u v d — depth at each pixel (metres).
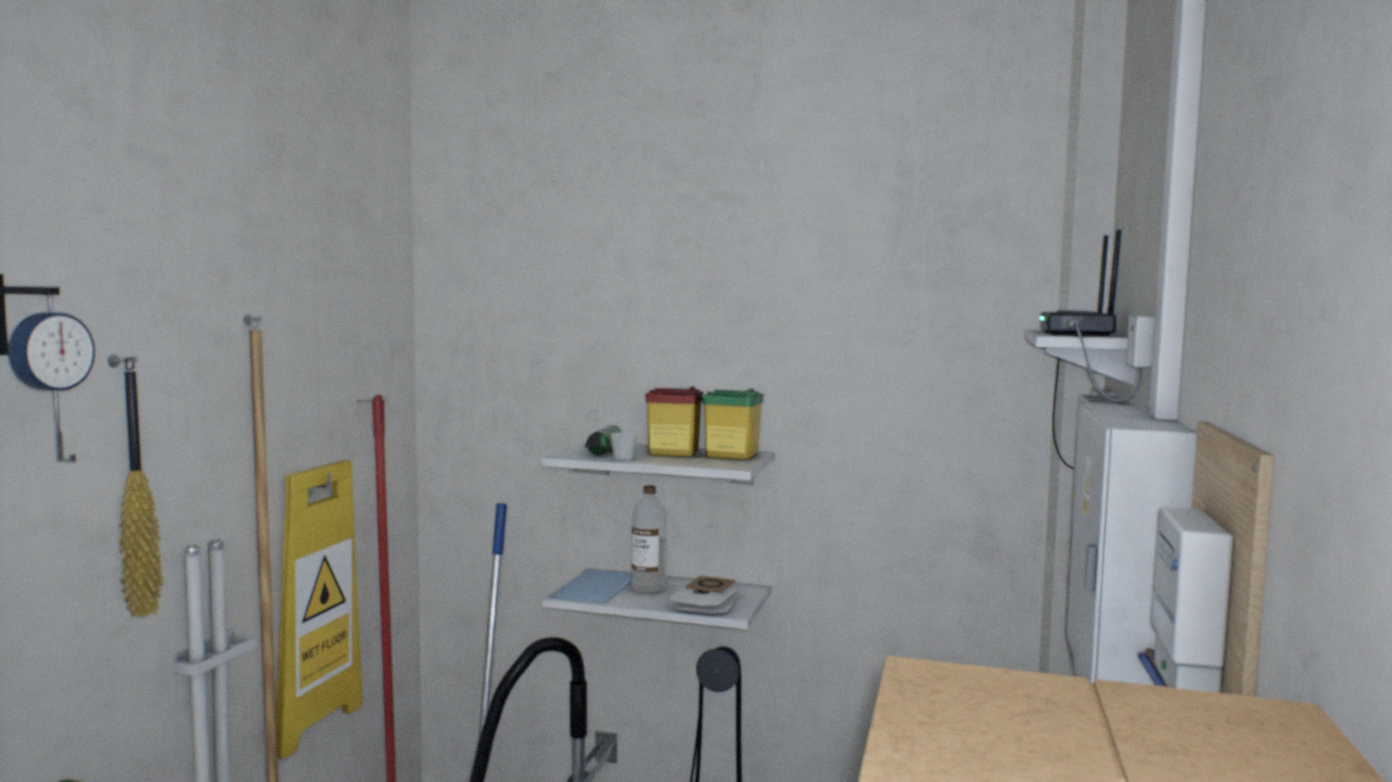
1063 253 2.008
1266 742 0.605
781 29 2.118
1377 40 0.719
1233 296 1.074
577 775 2.224
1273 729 0.623
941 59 2.035
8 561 1.417
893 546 2.165
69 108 1.481
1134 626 1.244
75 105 1.491
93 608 1.560
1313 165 0.842
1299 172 0.877
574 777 2.227
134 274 1.610
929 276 2.085
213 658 1.753
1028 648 2.107
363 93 2.193
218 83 1.771
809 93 2.115
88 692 1.558
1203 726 0.626
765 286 2.184
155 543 1.603
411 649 2.488
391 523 2.375
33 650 1.461
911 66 2.052
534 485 2.390
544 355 2.348
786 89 2.128
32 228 1.431
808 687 2.251
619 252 2.270
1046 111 1.990
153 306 1.650
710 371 2.239
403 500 2.422
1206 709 0.652
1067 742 0.601
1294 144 0.893
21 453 1.429
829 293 2.147
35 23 1.422
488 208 2.349
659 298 2.255
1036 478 2.067
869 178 2.099
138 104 1.603
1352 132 0.758
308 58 2.007
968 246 2.058
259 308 1.899
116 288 1.577
